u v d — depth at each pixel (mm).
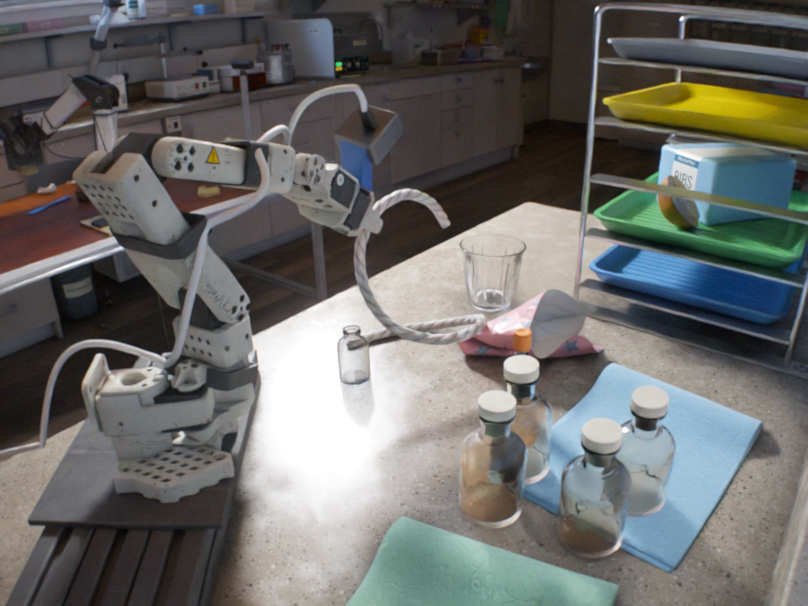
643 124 676
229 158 391
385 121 515
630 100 757
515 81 5299
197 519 405
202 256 381
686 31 5682
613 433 394
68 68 2849
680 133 642
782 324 743
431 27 5114
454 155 4834
